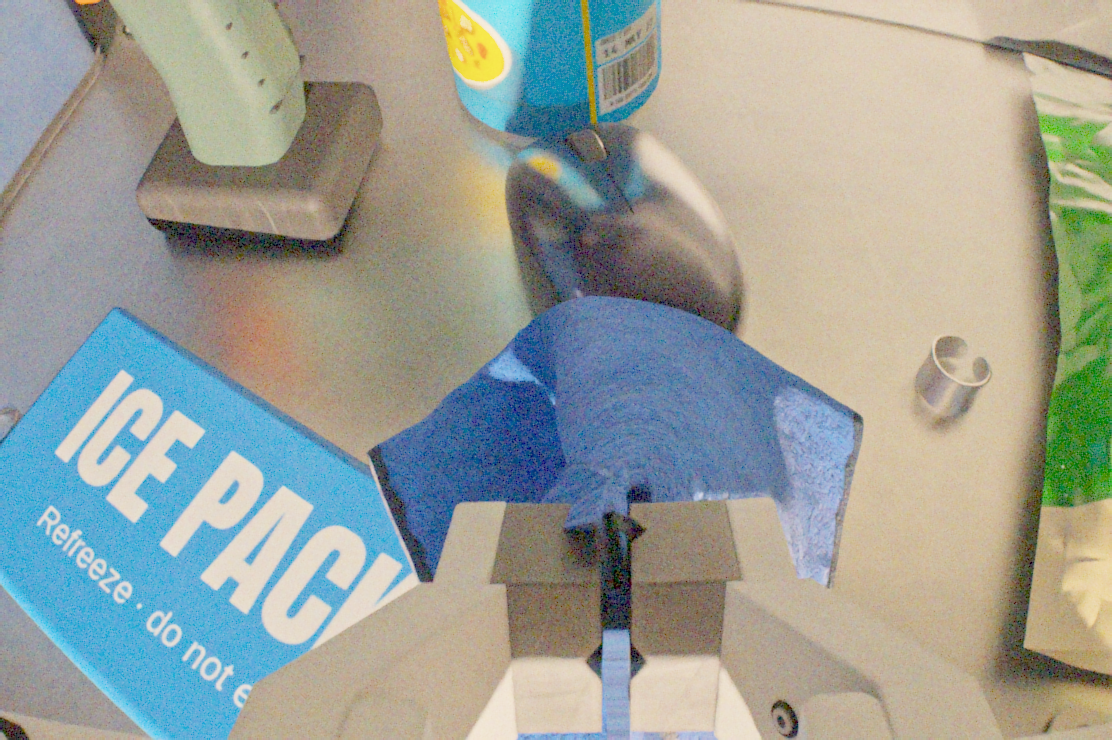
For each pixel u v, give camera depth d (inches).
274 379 10.61
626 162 10.04
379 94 12.98
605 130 10.74
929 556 8.79
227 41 9.39
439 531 8.35
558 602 3.16
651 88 12.08
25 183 13.03
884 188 11.27
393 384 10.42
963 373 9.81
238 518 8.76
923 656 2.53
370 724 2.39
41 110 13.13
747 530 3.37
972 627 8.35
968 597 8.51
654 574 3.15
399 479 8.78
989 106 11.93
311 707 2.45
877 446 9.48
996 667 8.10
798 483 8.23
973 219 10.91
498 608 3.11
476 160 12.08
